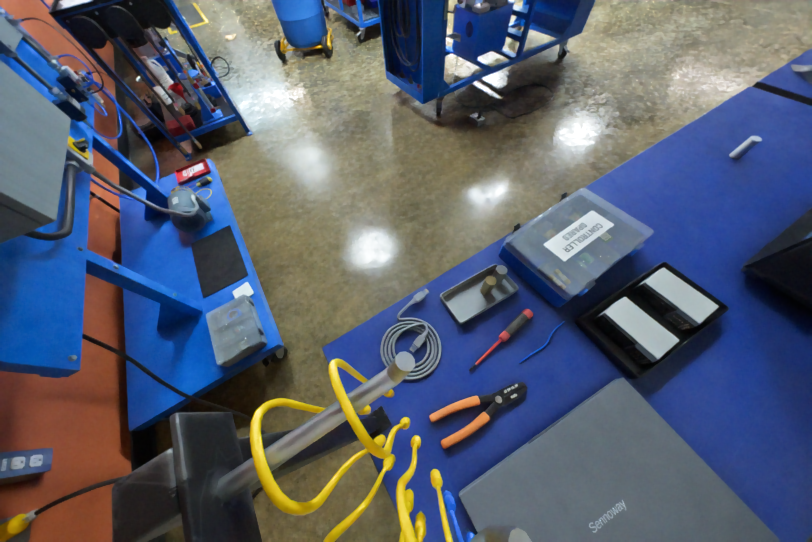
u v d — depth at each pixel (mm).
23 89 650
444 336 500
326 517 954
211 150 2232
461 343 491
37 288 623
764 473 364
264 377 1229
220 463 93
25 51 1064
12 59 969
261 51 3226
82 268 762
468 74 2460
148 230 1535
